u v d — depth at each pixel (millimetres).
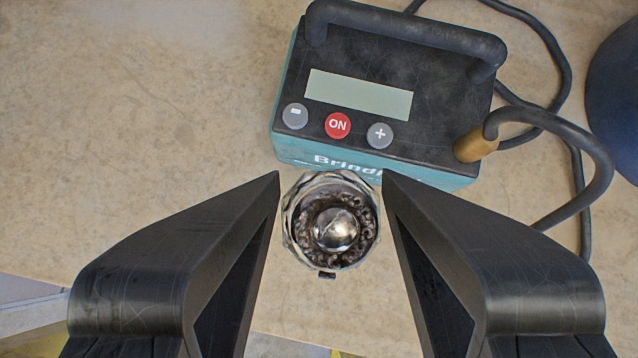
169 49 424
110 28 425
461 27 274
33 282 1035
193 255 81
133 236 89
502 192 414
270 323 387
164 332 72
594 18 446
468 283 77
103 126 410
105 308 72
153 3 430
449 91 316
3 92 411
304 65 315
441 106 314
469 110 314
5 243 390
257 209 117
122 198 400
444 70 318
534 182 416
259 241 124
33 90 413
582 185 404
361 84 313
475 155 282
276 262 396
